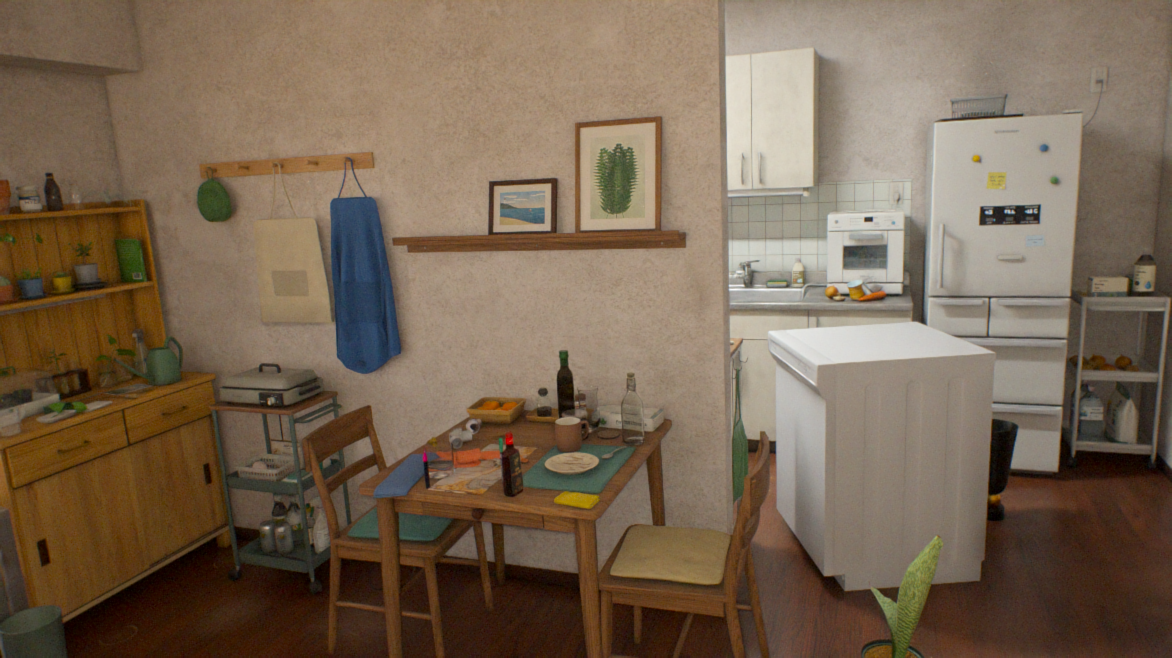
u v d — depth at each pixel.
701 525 2.819
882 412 2.795
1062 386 3.702
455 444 2.609
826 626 2.710
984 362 2.779
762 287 4.698
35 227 3.078
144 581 3.281
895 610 2.330
